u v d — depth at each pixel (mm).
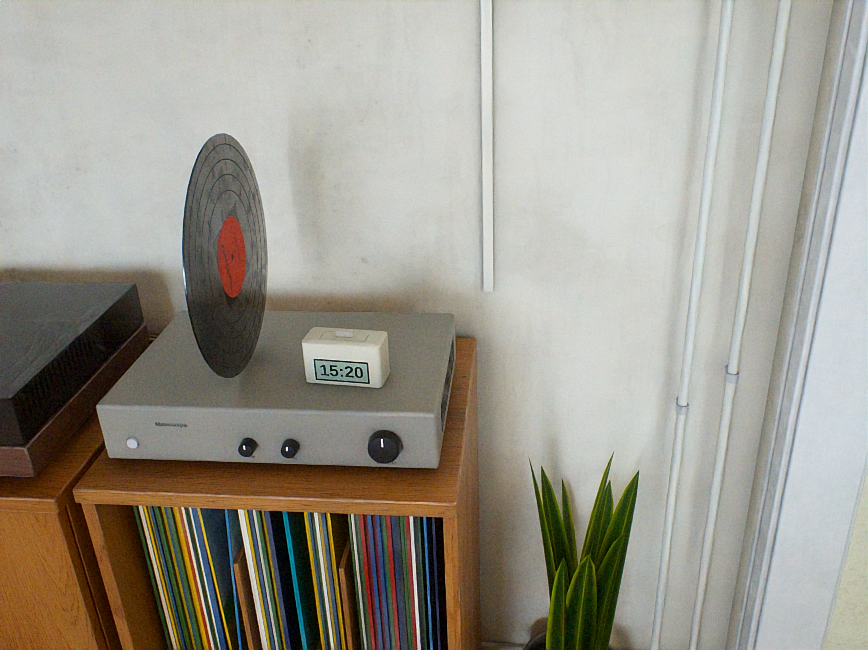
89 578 1060
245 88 1176
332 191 1231
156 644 1174
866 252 1033
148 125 1216
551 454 1399
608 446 1380
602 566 1306
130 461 1026
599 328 1284
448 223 1234
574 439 1381
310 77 1159
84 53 1178
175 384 1018
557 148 1166
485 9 1083
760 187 1118
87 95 1205
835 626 1500
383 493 948
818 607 1294
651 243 1214
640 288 1247
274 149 1211
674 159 1156
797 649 1337
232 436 978
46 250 1328
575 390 1338
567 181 1186
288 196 1242
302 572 1116
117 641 1136
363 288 1297
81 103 1212
